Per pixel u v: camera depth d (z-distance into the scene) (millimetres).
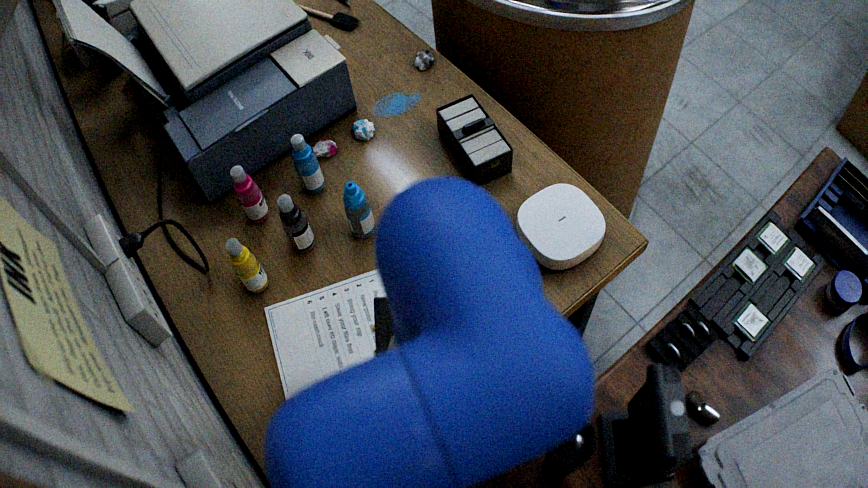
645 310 1689
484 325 300
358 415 283
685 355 653
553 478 590
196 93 971
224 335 915
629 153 1375
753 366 650
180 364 840
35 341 368
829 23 2223
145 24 1044
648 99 1230
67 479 296
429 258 322
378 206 1004
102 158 1109
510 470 623
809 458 554
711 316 682
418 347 307
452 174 1023
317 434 281
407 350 308
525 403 286
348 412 285
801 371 639
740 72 2094
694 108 2021
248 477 761
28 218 522
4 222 433
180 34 1017
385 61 1159
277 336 906
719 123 1984
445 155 1042
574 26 1006
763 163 1895
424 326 323
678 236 1791
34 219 541
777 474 552
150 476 405
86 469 325
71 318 475
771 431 577
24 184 545
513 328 298
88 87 1216
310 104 1015
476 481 299
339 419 283
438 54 1160
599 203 978
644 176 1900
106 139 1132
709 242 1773
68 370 397
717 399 637
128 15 1235
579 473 615
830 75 2076
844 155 1891
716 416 613
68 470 305
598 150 1313
